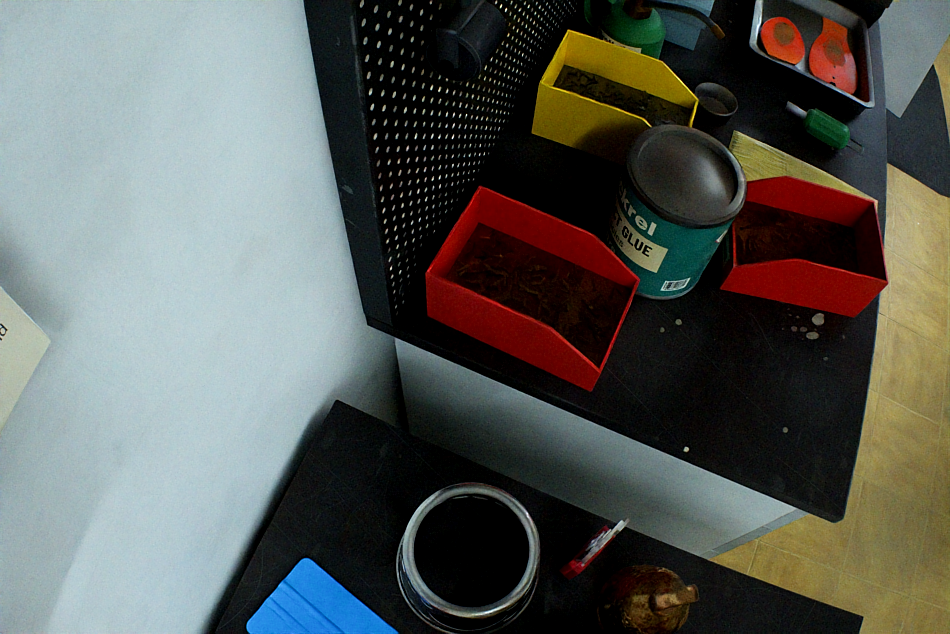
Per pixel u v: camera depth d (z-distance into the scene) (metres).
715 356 0.615
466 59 0.388
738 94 0.769
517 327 0.555
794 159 0.726
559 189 0.685
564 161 0.702
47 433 0.250
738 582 0.527
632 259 0.598
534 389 0.595
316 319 0.513
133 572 0.364
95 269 0.249
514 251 0.618
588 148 0.702
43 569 0.269
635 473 0.725
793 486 0.565
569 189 0.686
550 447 0.765
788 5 0.870
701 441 0.579
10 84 0.163
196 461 0.404
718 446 0.578
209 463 0.423
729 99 0.741
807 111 0.742
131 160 0.244
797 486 0.565
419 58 0.411
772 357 0.618
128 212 0.256
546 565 0.529
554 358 0.571
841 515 0.554
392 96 0.398
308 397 0.562
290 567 0.517
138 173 0.252
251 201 0.353
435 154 0.526
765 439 0.583
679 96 0.706
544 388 0.593
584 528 0.543
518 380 0.595
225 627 0.492
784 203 0.653
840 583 1.340
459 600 0.514
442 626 0.495
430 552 0.529
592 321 0.594
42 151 0.193
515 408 0.709
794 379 0.609
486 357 0.603
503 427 0.774
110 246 0.253
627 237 0.584
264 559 0.518
